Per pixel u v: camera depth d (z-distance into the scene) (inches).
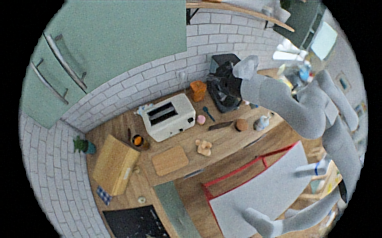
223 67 11.82
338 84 37.02
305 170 18.31
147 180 23.65
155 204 21.06
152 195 22.06
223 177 48.44
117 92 23.75
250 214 16.67
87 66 5.67
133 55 7.74
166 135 25.93
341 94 4.43
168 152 26.44
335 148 2.56
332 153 2.85
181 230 23.36
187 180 55.14
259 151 61.45
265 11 11.15
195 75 31.68
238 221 18.43
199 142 26.78
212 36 21.07
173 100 24.40
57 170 9.61
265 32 22.14
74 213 7.72
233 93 10.35
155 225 18.19
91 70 6.27
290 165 23.81
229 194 21.98
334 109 2.83
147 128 21.63
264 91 7.19
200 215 46.16
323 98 3.47
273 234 7.36
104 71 7.30
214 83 13.18
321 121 3.31
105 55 6.12
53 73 3.01
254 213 16.14
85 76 6.00
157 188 27.55
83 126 24.94
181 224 26.88
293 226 5.40
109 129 29.07
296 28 12.74
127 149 21.07
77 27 2.28
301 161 23.85
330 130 3.31
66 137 17.28
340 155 2.05
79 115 20.77
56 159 10.62
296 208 38.92
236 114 31.59
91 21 2.83
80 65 5.06
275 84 6.47
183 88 34.84
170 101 24.24
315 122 3.62
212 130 29.47
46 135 8.65
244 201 20.87
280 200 19.48
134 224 17.50
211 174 56.58
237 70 7.35
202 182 54.70
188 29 17.71
